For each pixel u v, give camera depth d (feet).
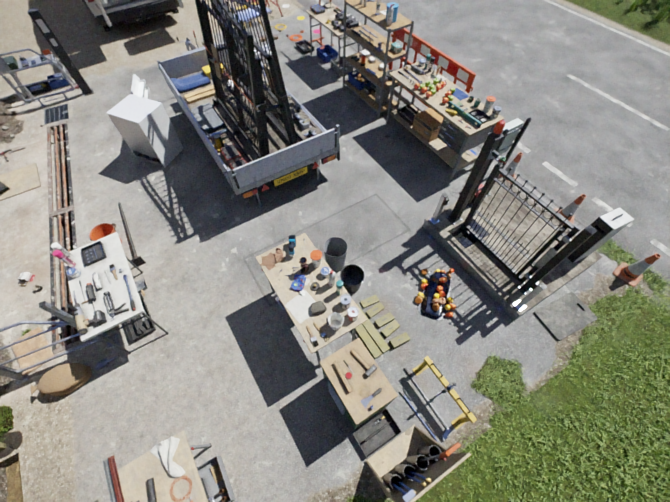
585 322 12.407
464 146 14.652
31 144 18.377
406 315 12.759
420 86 15.475
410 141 18.063
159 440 10.633
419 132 17.251
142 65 22.547
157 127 15.924
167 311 12.987
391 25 15.452
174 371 11.769
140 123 15.004
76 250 11.627
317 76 21.539
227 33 12.257
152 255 14.381
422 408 11.020
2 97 20.794
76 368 11.283
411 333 12.380
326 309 10.023
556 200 15.702
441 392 10.890
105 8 23.090
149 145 16.088
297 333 12.442
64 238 15.897
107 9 23.016
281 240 14.704
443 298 12.694
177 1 22.712
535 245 13.698
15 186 16.607
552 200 10.044
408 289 13.343
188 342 12.318
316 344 9.493
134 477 7.903
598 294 13.110
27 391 11.482
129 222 15.364
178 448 8.208
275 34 24.558
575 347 12.017
